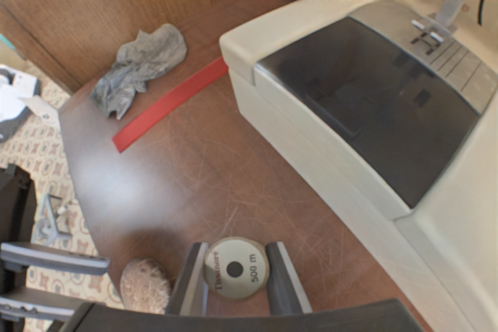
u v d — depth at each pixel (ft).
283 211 0.466
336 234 0.434
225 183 0.505
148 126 0.593
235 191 0.495
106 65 0.841
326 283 0.402
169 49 0.703
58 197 3.356
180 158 0.543
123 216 0.508
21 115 4.270
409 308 0.352
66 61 0.694
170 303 0.208
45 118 3.277
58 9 0.518
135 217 0.503
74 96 0.717
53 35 0.577
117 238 0.489
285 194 0.479
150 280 0.340
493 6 0.436
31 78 4.492
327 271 0.410
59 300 0.294
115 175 0.553
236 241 0.310
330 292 0.394
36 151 4.018
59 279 2.875
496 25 0.477
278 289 0.246
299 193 0.476
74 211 3.295
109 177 0.554
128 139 0.588
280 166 0.503
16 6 0.399
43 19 0.505
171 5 0.805
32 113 4.623
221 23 0.737
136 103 0.637
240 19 0.733
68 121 0.669
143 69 0.607
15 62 5.208
